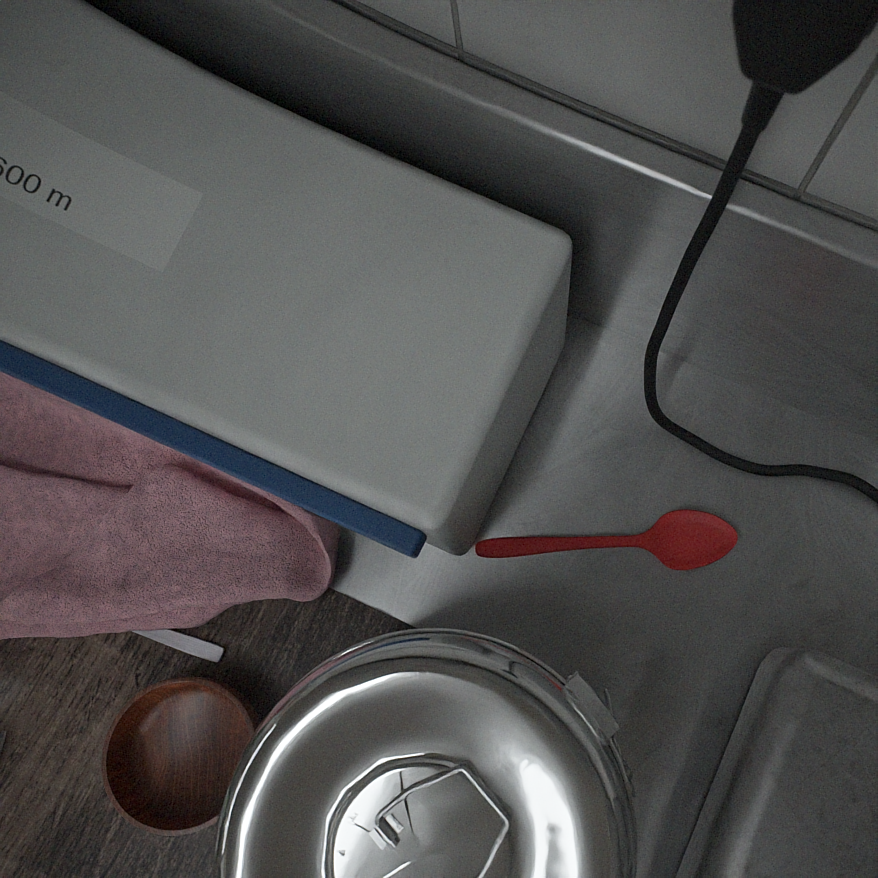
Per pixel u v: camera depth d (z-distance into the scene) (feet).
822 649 1.357
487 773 0.924
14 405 1.417
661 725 1.342
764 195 0.952
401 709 0.930
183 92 1.092
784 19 0.627
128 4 1.176
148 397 1.039
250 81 1.189
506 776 0.921
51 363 1.112
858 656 1.354
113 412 1.097
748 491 1.399
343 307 1.045
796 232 0.948
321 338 1.039
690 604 1.371
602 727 0.976
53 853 1.327
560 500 1.402
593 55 0.890
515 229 1.057
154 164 1.078
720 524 1.356
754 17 0.635
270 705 1.355
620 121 0.971
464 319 1.040
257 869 0.914
